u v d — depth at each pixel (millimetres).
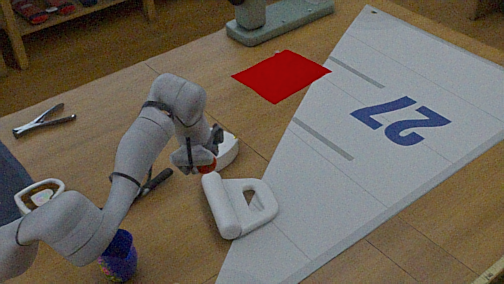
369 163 1840
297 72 2240
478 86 2148
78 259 910
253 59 2332
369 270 1523
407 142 1914
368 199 1719
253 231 1634
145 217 1687
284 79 2205
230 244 1602
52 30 3835
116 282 1513
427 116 2018
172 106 1077
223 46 2415
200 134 1203
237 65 2301
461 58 2297
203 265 1549
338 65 2280
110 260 1435
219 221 1600
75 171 1846
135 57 3549
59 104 2098
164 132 1033
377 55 2331
